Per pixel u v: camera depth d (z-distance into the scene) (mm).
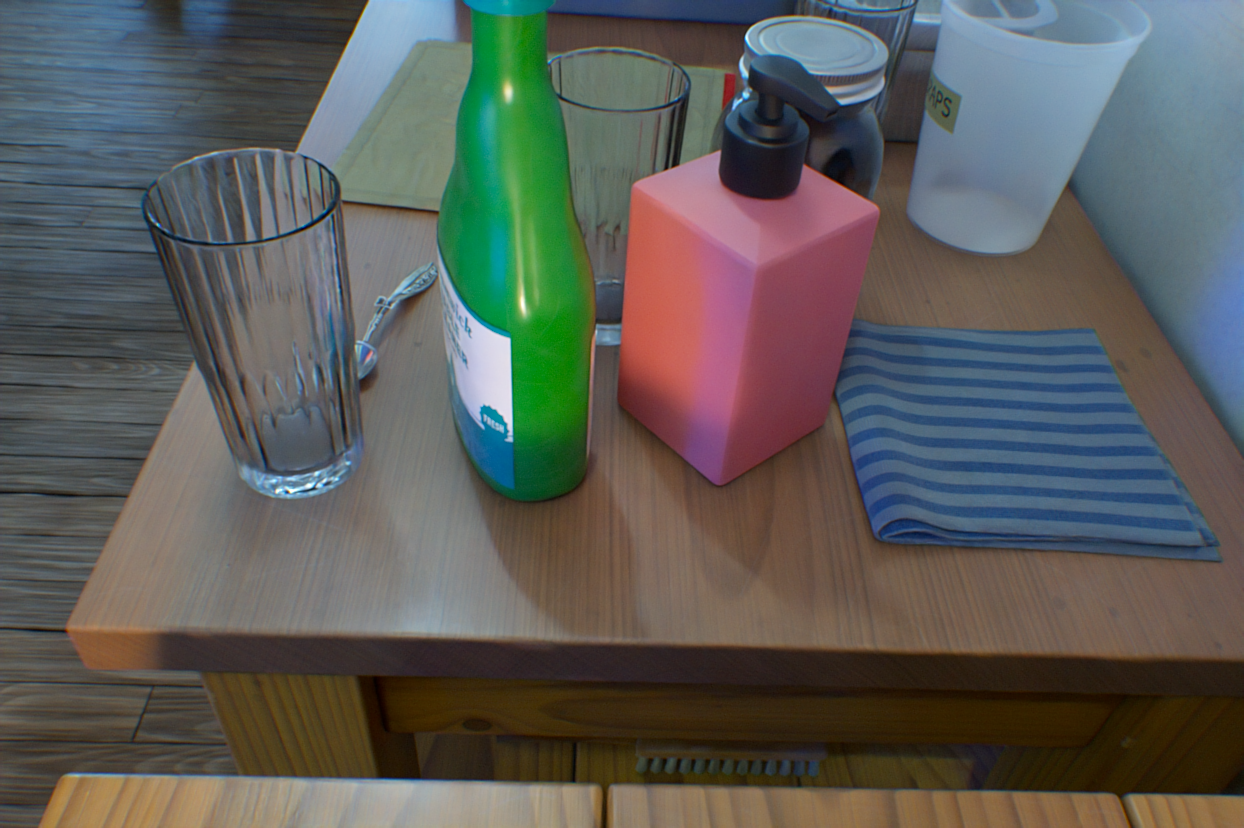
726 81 798
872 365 531
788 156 397
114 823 290
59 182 2203
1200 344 580
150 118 2440
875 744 771
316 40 2831
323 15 2962
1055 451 499
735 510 463
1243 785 529
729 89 787
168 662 411
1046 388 535
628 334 474
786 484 478
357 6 3028
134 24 2829
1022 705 490
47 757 1242
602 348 544
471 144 371
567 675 421
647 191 422
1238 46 556
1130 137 664
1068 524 460
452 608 413
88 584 410
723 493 471
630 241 442
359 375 510
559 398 415
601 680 424
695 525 455
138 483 452
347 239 605
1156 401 542
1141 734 480
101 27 2801
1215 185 572
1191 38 600
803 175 433
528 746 751
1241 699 460
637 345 472
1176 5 617
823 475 484
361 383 511
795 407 474
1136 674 427
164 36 2785
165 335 1847
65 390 1723
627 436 495
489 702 482
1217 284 566
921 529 447
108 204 2152
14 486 1559
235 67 2673
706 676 423
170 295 1935
